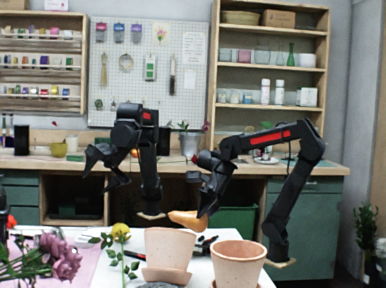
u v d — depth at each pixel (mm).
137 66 3325
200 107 3425
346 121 3605
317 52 3437
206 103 3464
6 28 3050
